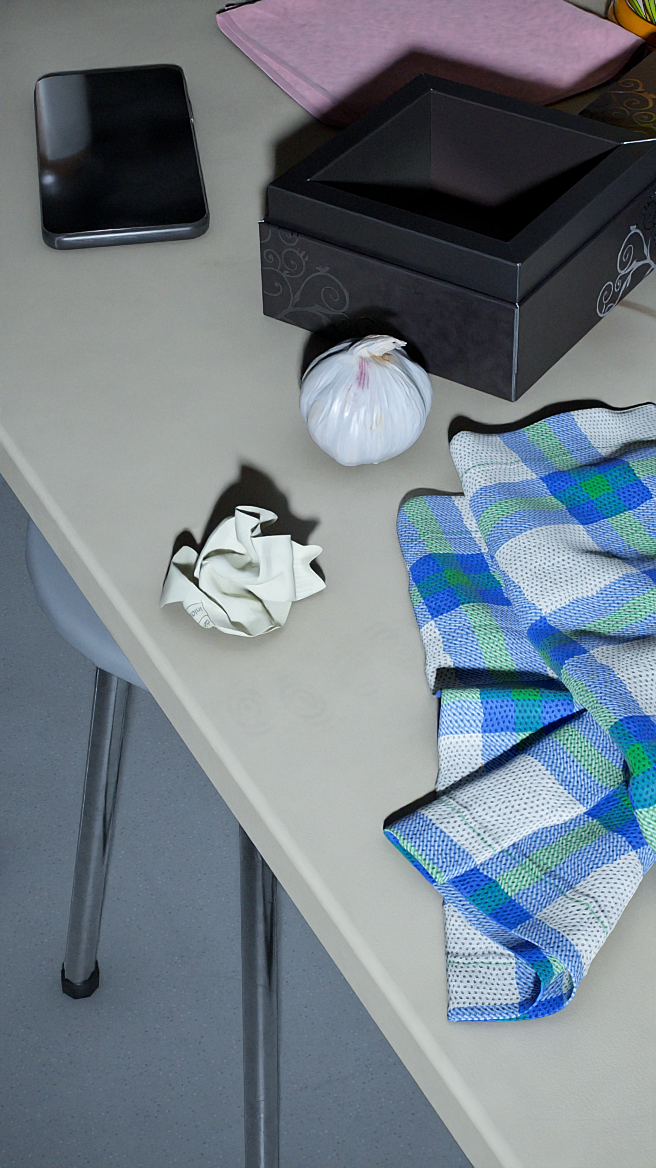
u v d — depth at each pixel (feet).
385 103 2.937
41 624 6.048
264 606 2.419
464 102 2.944
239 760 2.232
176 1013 4.963
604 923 1.996
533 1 3.573
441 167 3.030
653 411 2.687
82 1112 4.756
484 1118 1.881
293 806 2.178
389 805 2.176
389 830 2.122
